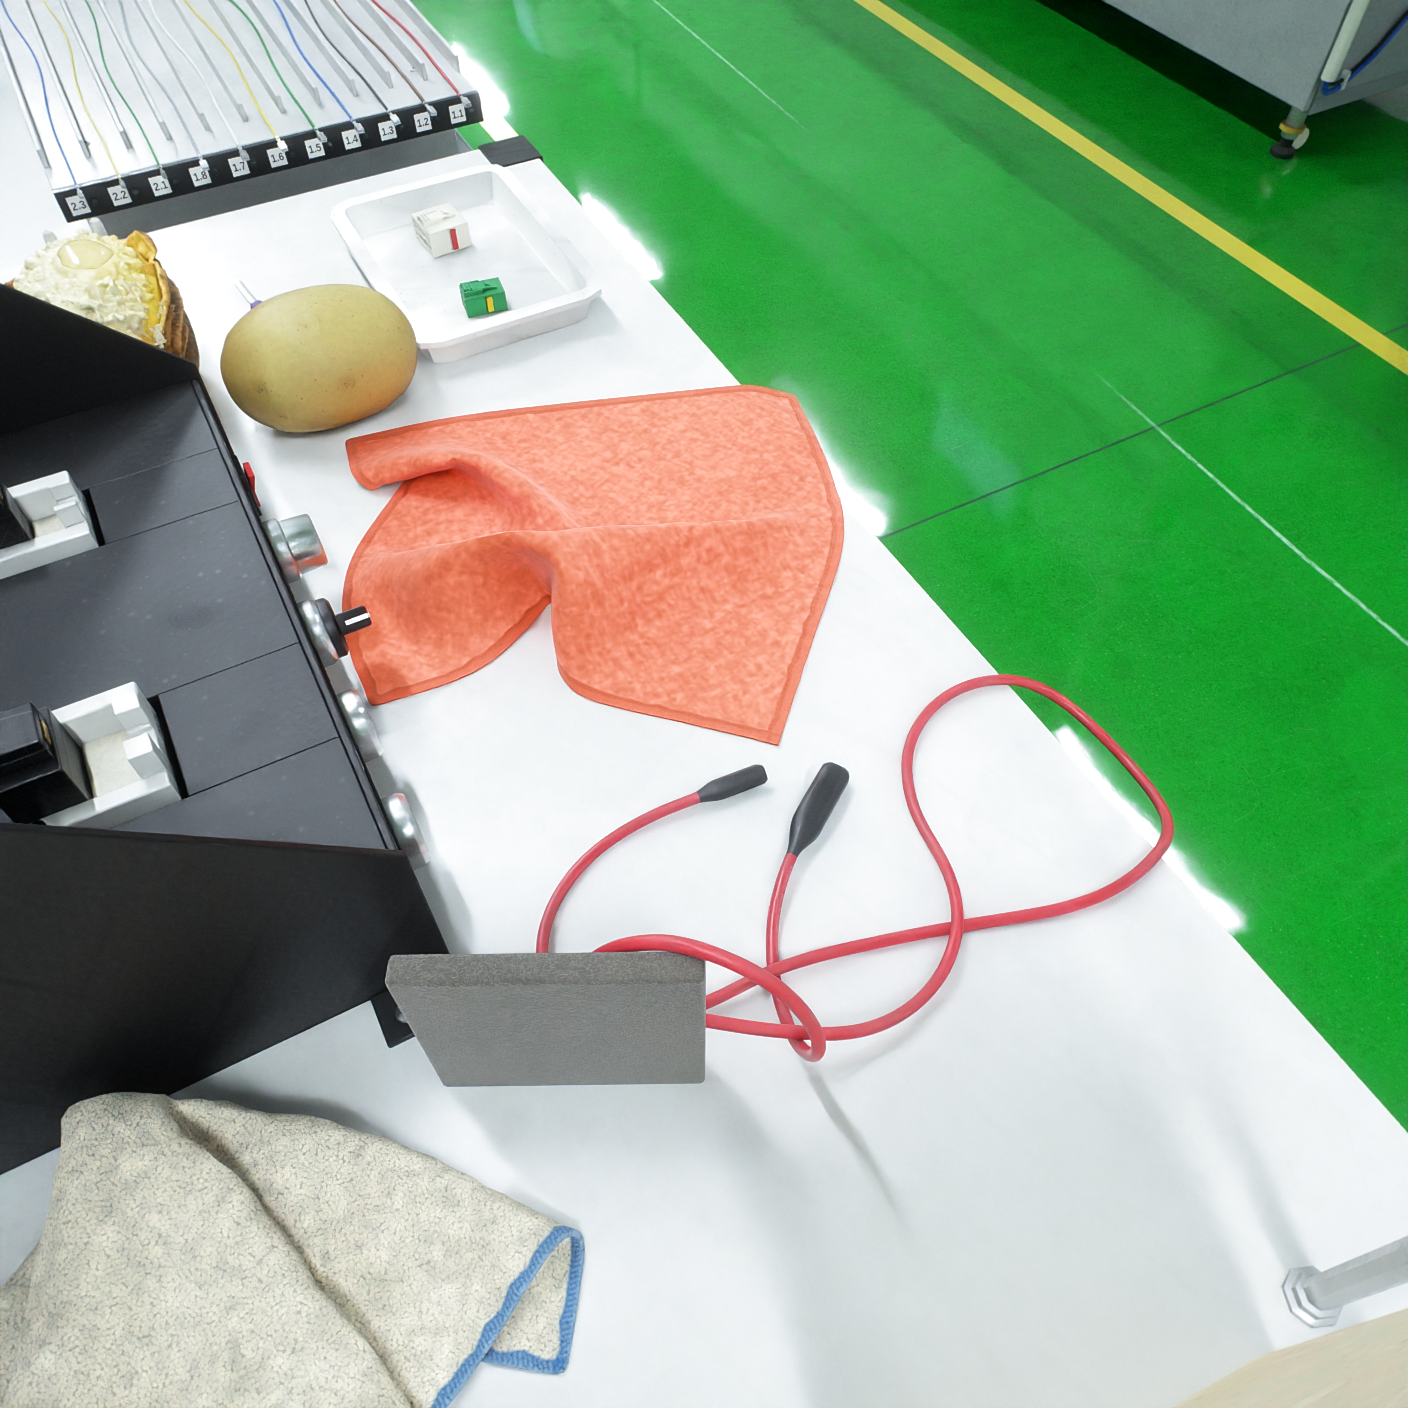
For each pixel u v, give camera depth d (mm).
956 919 418
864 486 2096
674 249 2580
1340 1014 1479
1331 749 1736
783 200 2711
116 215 774
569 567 483
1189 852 1626
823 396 2257
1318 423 2210
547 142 2880
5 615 421
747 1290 351
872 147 2868
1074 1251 358
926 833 445
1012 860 444
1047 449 2161
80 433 485
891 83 3082
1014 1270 355
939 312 2433
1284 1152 377
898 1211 365
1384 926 1556
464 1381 332
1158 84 3082
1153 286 2494
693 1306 348
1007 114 2976
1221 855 1623
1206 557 1986
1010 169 2803
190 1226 330
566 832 451
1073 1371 338
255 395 558
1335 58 2536
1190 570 1967
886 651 509
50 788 354
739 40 3243
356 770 379
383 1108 385
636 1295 350
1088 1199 367
